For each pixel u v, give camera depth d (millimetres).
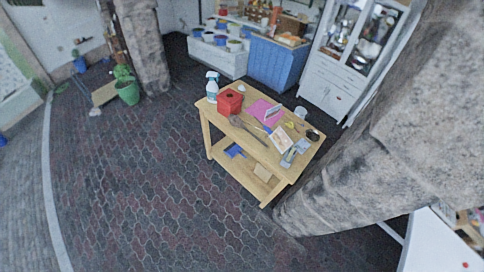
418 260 548
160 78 2345
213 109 1142
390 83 401
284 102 2586
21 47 1543
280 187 1009
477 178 161
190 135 2047
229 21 2775
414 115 261
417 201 332
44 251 872
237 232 1395
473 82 125
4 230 798
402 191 369
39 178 1357
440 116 207
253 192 1486
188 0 3489
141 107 2315
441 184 248
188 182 1668
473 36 95
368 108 585
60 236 1034
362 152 472
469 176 178
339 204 649
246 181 1551
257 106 1193
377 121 357
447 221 916
